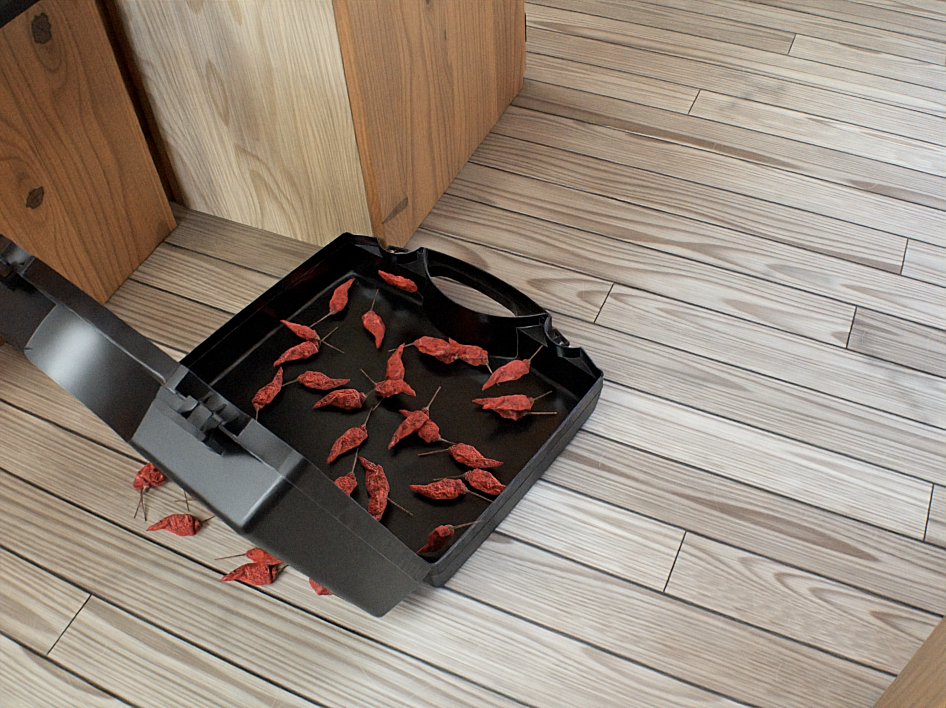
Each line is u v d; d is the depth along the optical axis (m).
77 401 1.173
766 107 1.523
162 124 1.291
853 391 1.131
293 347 1.198
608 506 1.042
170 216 1.363
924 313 1.210
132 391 0.736
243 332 1.193
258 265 1.322
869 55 1.620
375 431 1.120
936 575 0.965
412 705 0.903
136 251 1.316
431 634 0.951
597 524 1.028
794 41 1.655
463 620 0.960
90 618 0.975
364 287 1.280
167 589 0.995
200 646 0.951
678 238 1.322
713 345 1.189
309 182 1.248
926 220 1.329
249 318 1.191
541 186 1.409
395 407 1.143
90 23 1.106
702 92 1.556
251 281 1.302
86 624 0.970
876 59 1.611
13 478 1.098
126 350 0.680
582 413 1.076
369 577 0.823
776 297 1.240
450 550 0.941
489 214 1.372
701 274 1.273
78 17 1.086
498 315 1.239
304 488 0.670
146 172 1.285
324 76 1.095
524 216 1.365
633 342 1.198
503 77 1.488
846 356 1.168
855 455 1.070
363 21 1.046
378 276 1.278
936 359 1.158
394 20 1.110
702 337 1.199
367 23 1.055
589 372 1.107
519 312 1.173
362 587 0.827
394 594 0.886
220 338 1.164
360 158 1.173
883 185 1.383
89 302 0.704
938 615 0.935
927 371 1.146
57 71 1.082
